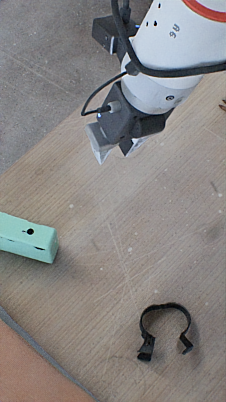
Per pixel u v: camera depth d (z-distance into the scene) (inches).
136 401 32.87
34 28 81.96
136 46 24.40
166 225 37.00
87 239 36.48
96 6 83.77
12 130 75.60
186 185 38.11
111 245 36.37
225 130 39.79
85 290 35.23
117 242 36.46
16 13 82.89
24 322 34.38
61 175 38.11
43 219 36.90
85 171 38.28
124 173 38.31
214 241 36.68
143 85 24.95
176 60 23.23
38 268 35.66
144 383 33.26
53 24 82.31
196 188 38.05
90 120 39.77
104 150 29.29
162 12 22.28
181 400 32.97
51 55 80.28
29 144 74.89
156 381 33.32
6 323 33.55
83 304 34.90
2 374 31.88
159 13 22.46
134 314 34.76
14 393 31.48
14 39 81.14
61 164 38.42
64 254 36.06
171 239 36.65
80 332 34.25
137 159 38.73
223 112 40.34
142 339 34.21
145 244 36.47
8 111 76.67
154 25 22.79
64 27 82.16
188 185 38.12
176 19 21.86
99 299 35.04
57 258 35.94
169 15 22.01
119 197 37.64
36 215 36.99
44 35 81.54
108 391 33.03
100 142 28.92
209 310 34.99
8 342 32.38
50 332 34.20
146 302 35.06
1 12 82.88
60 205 37.30
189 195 37.85
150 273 35.76
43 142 39.01
